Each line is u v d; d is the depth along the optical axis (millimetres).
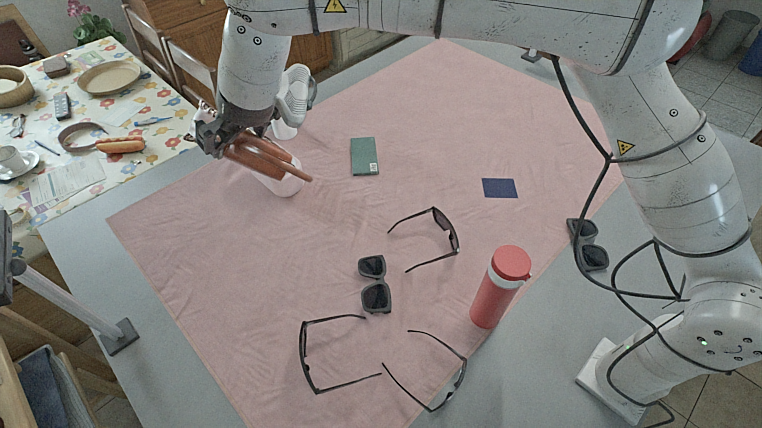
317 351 770
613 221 969
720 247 427
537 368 747
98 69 1586
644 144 386
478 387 726
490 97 1300
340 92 1327
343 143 1161
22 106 1460
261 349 774
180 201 1022
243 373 745
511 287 648
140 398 720
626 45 301
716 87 2798
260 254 916
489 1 300
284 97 477
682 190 377
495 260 636
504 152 1130
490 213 987
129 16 1675
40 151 1299
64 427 999
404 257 907
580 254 880
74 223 981
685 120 373
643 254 907
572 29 300
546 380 733
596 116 1231
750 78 2866
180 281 872
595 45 304
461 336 787
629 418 677
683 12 287
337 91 1333
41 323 1489
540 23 302
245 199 1025
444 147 1146
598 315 813
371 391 722
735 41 2878
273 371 747
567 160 1106
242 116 485
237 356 766
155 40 1576
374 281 868
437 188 1043
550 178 1062
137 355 770
